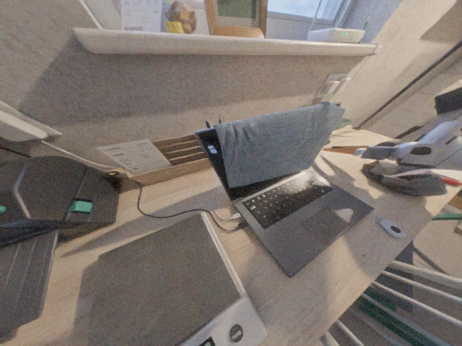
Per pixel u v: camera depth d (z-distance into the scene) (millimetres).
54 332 149
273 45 254
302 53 295
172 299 149
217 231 236
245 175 210
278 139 180
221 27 246
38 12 145
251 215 245
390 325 475
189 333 131
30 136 213
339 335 538
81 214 195
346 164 383
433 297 623
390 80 628
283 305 166
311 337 147
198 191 306
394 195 297
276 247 204
